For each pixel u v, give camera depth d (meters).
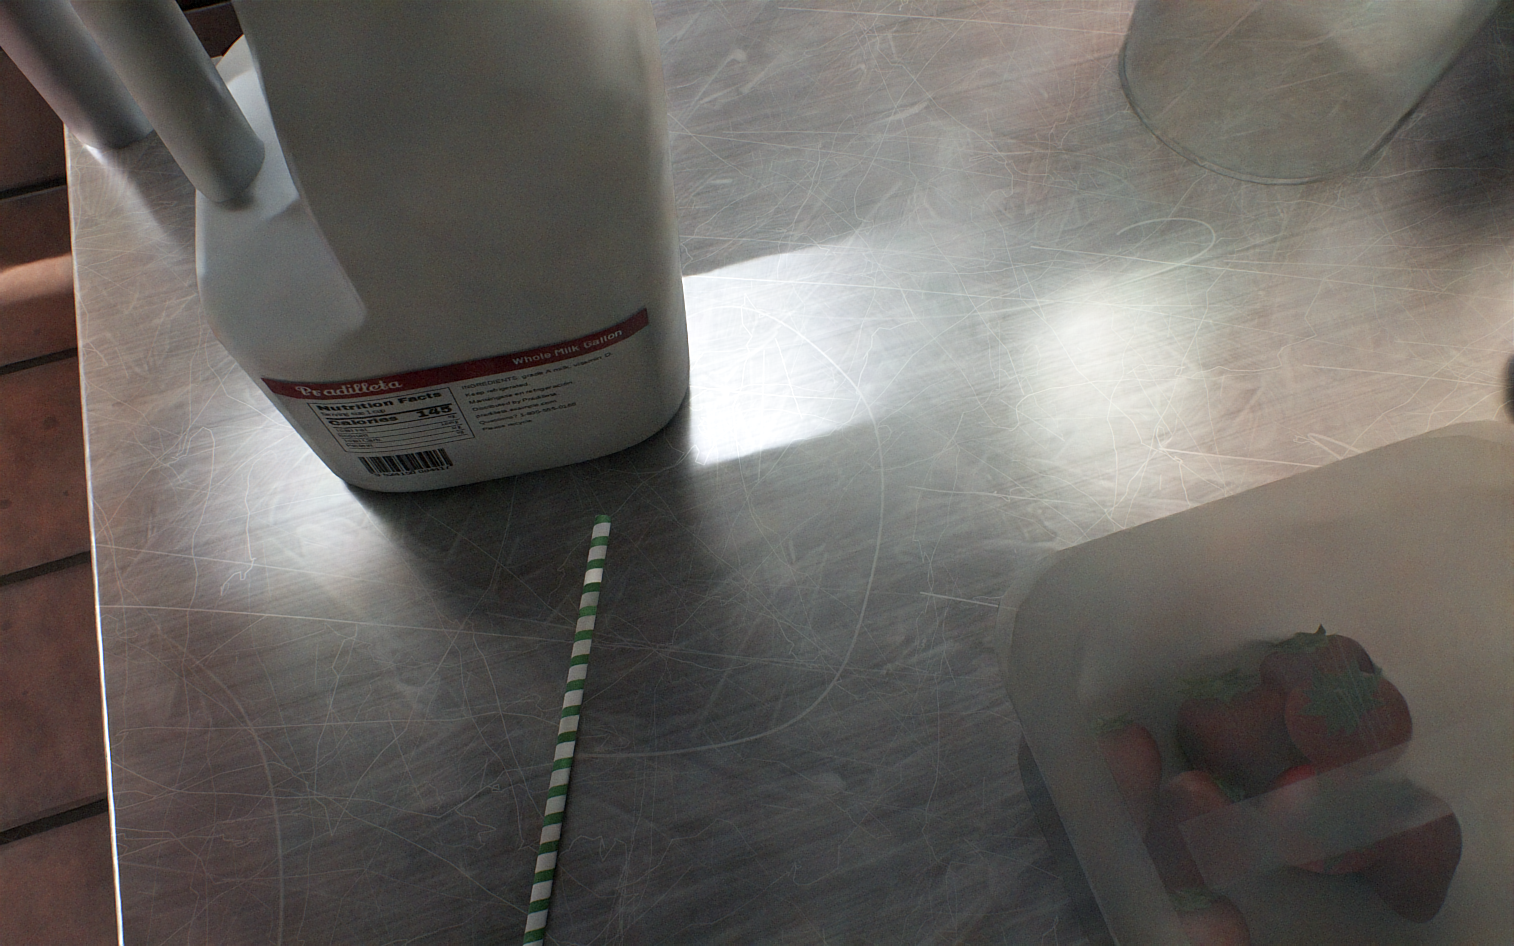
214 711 0.351
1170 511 0.385
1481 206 0.447
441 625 0.365
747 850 0.334
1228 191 0.449
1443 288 0.428
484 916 0.325
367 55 0.226
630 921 0.325
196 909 0.325
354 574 0.372
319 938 0.322
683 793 0.341
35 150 0.777
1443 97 0.473
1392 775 0.345
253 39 0.221
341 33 0.223
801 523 0.382
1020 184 0.450
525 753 0.346
